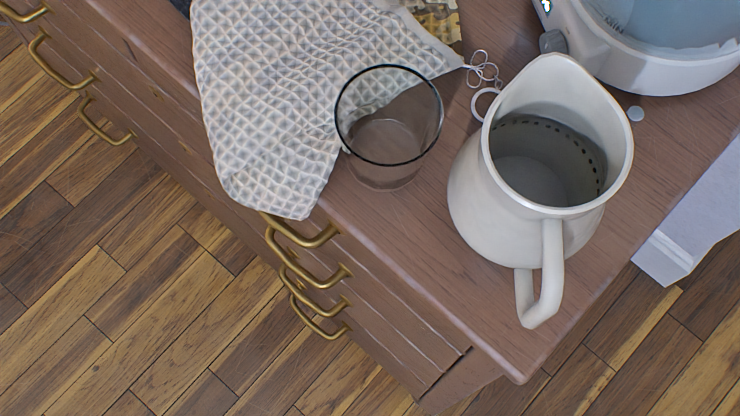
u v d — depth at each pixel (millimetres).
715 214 1297
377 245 696
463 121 727
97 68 1129
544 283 541
